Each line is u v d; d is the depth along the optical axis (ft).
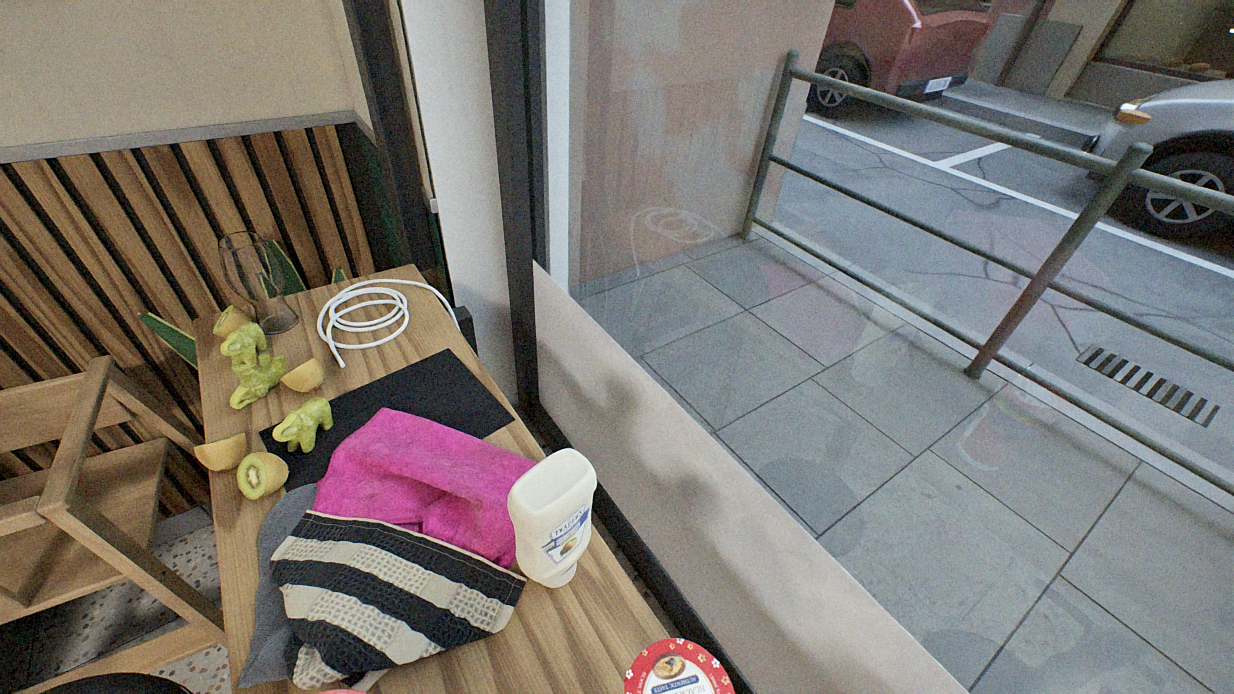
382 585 1.376
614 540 3.185
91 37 2.770
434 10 2.183
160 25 2.892
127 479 3.456
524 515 1.186
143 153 3.175
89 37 2.766
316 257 4.107
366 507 1.591
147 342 3.761
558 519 1.225
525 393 3.772
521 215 2.825
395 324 2.393
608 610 1.471
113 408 3.402
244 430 1.874
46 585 2.913
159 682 1.993
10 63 2.662
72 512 2.567
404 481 1.654
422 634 1.318
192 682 4.010
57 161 2.979
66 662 4.057
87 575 2.969
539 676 1.333
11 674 3.975
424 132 2.459
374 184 3.957
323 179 3.842
